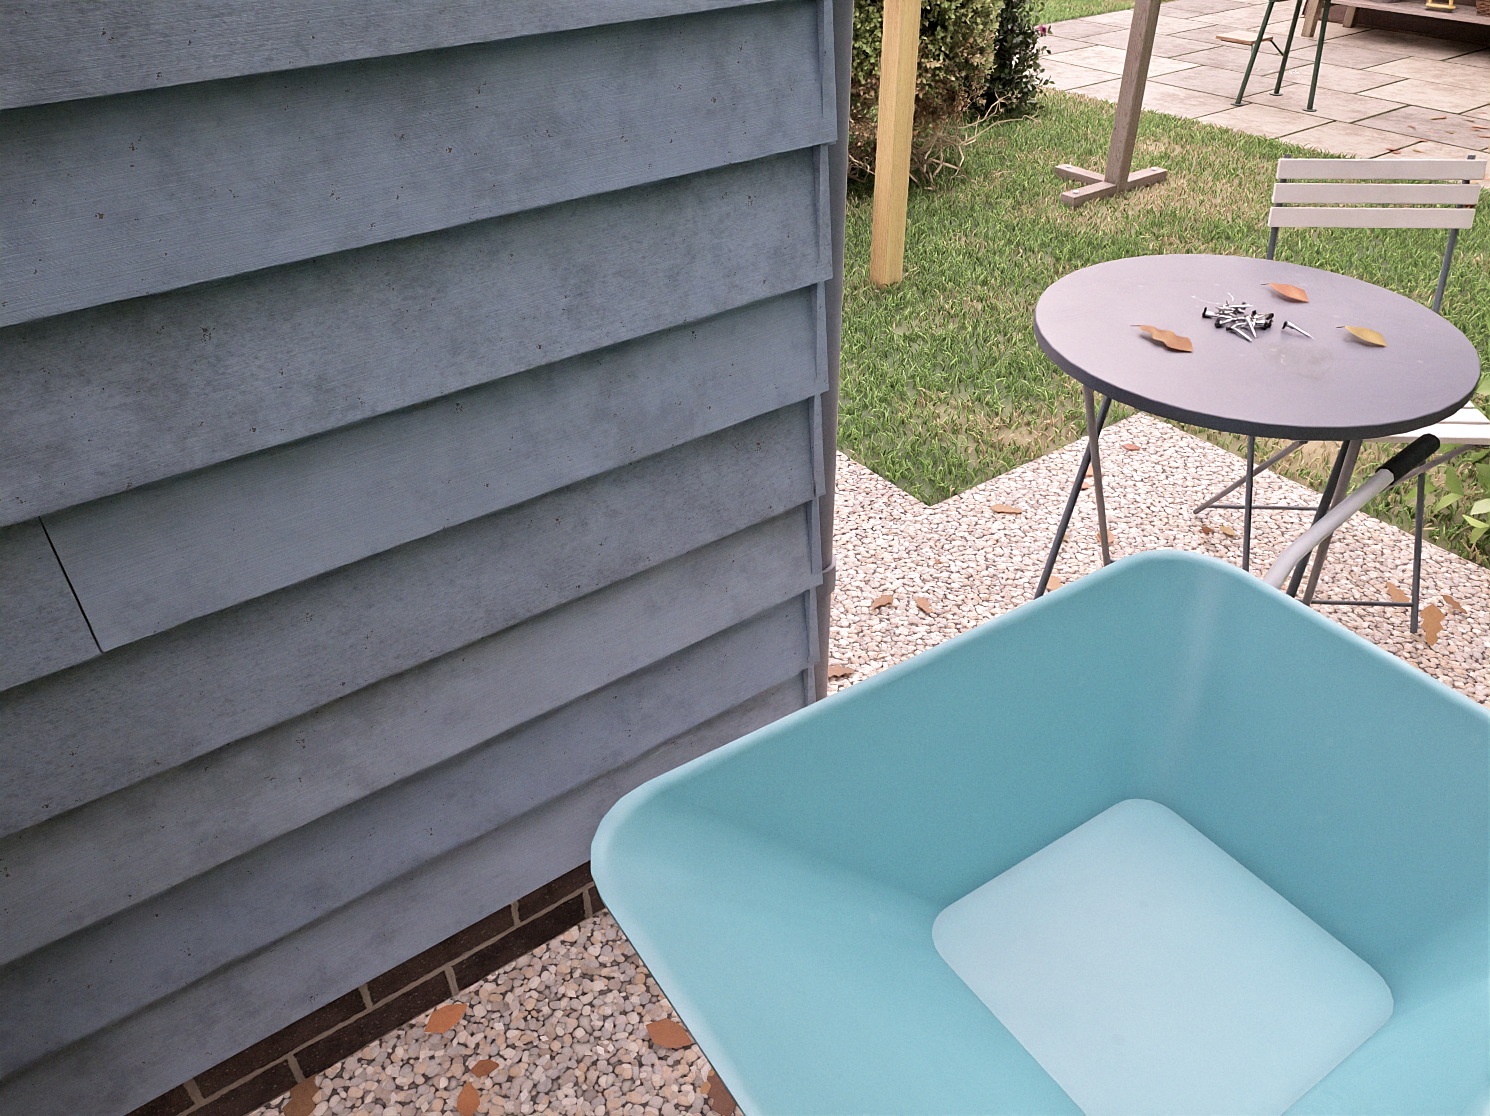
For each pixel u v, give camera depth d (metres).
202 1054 1.368
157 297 0.945
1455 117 5.489
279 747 1.232
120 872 1.178
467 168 1.041
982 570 2.454
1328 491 1.840
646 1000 1.607
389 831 1.387
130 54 0.842
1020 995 1.207
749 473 1.467
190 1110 1.410
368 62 0.956
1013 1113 1.024
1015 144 5.186
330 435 1.097
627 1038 1.559
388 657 1.253
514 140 1.057
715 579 1.526
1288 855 1.306
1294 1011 1.188
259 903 1.315
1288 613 1.321
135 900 1.201
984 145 5.100
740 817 1.142
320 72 0.937
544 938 1.680
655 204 1.192
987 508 2.659
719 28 1.138
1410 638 2.245
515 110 1.047
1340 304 1.821
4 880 1.109
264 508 1.086
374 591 1.210
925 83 4.291
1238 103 5.736
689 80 1.140
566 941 1.690
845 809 1.209
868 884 1.236
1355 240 4.057
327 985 1.441
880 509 2.661
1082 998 1.203
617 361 1.259
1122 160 4.481
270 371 1.023
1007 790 1.329
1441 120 5.447
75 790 1.101
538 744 1.475
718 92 1.165
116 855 1.169
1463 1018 1.030
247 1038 1.399
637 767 1.625
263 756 1.225
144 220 0.902
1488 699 2.094
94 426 0.955
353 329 1.053
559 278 1.159
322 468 1.105
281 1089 1.492
